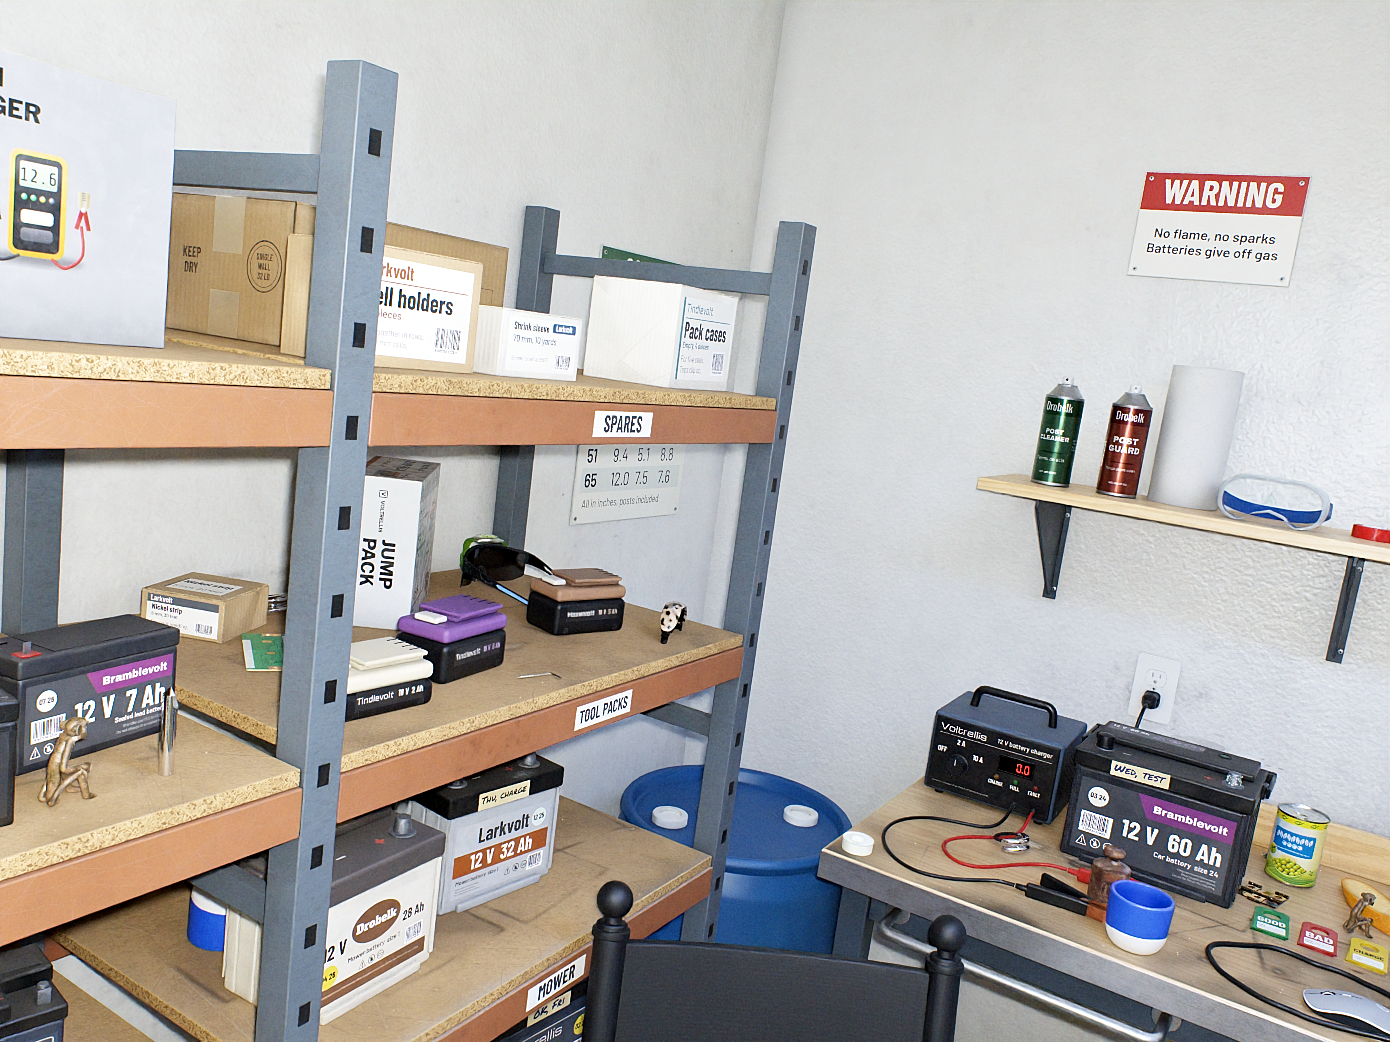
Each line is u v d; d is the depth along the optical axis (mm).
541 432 1133
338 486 926
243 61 1322
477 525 1825
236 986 1184
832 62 2266
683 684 1480
